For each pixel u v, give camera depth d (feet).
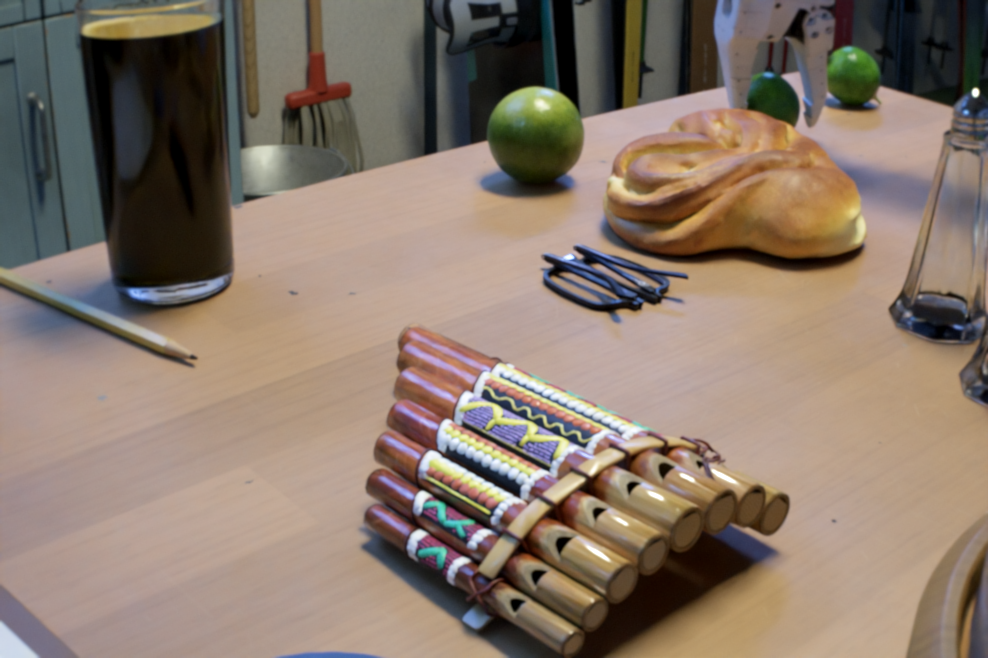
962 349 1.918
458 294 2.028
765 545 1.457
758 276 2.129
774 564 1.425
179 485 1.525
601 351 1.868
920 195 2.530
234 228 2.256
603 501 1.349
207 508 1.485
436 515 1.376
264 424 1.658
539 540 1.303
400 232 2.252
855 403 1.757
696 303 2.026
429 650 1.280
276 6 7.644
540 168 2.410
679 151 2.272
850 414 1.729
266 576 1.376
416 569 1.398
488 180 2.503
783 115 2.727
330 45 8.035
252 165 7.655
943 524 1.502
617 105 9.198
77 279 2.053
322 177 7.664
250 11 7.183
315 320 1.932
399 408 1.513
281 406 1.701
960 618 0.948
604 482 1.351
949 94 13.089
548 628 1.240
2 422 1.641
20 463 1.554
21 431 1.623
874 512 1.522
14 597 1.305
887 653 1.294
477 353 1.668
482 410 1.483
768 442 1.658
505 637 1.303
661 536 1.277
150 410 1.681
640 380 1.794
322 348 1.852
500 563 1.299
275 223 2.280
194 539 1.430
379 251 2.174
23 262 5.811
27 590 1.332
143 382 1.748
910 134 2.908
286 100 7.844
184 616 1.309
